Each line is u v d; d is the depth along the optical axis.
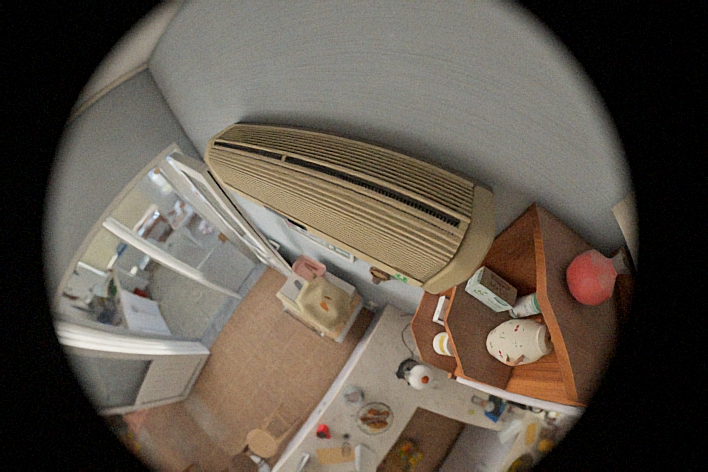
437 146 0.261
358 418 0.859
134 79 0.347
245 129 0.416
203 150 0.883
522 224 0.242
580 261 0.103
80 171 0.304
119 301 1.290
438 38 0.122
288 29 0.182
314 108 0.326
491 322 0.359
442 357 0.554
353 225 0.294
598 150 0.073
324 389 1.621
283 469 0.618
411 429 1.269
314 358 1.822
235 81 0.334
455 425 1.194
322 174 0.280
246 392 1.570
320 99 0.300
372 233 0.281
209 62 0.293
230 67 0.295
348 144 0.314
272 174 0.328
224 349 1.854
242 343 1.910
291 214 0.412
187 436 1.072
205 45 0.240
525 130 0.145
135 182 0.651
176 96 0.506
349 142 0.318
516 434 0.521
